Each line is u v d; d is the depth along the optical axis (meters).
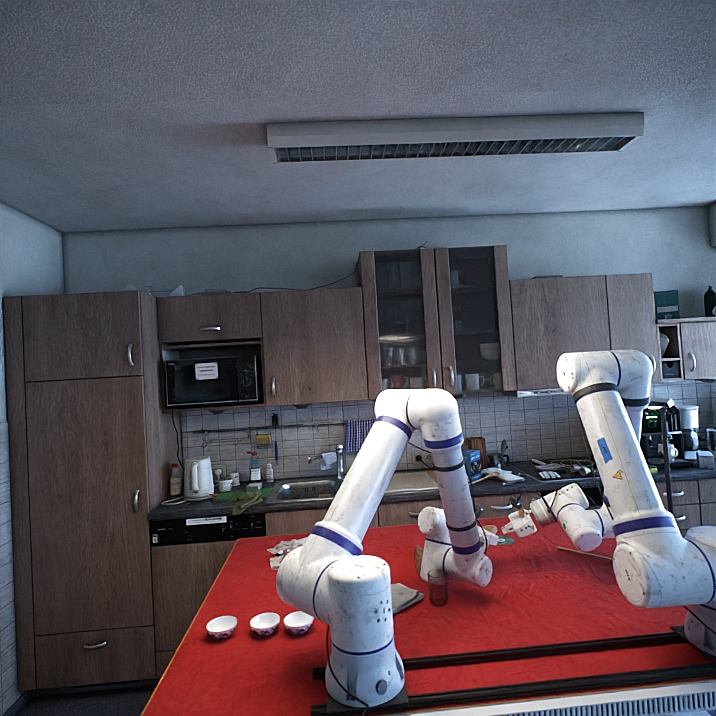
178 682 1.266
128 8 1.004
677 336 2.919
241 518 2.495
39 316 2.475
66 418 2.465
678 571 1.186
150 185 2.402
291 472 3.084
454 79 1.323
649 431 2.795
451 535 1.577
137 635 2.448
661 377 2.900
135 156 2.084
